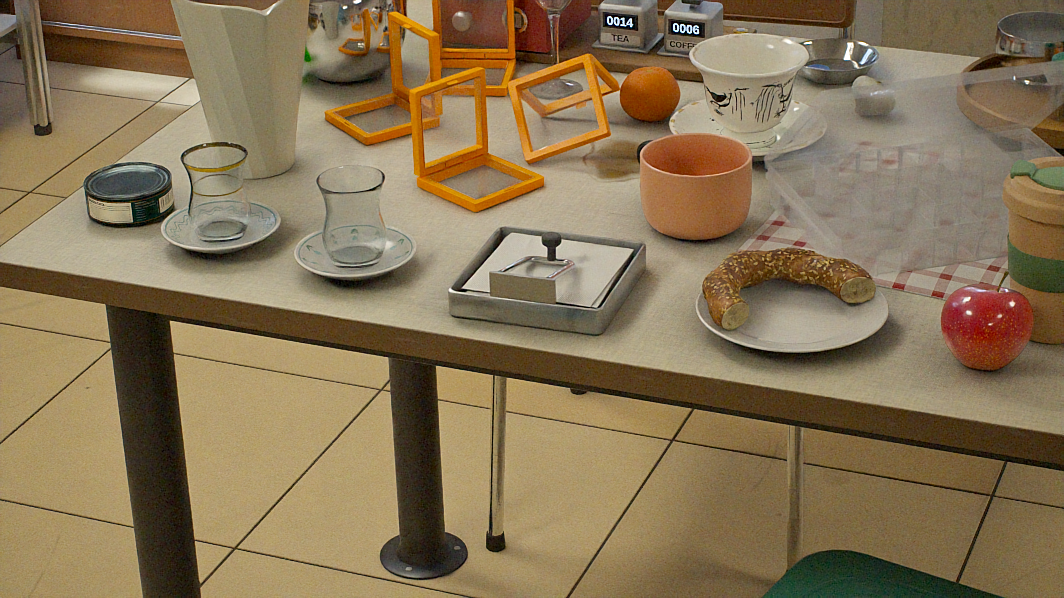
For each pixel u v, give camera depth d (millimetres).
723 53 2303
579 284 1981
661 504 3086
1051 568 2919
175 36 4534
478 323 1969
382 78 2500
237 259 2098
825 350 1873
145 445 2236
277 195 2225
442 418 3314
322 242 2095
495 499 2963
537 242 2060
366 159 2299
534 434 3264
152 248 2125
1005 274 1862
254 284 2050
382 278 2054
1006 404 1816
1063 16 2384
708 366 1888
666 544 2997
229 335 3567
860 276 1940
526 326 1961
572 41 2552
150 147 2344
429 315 1985
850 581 2146
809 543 2989
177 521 2284
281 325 2014
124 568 2982
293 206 2201
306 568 2970
